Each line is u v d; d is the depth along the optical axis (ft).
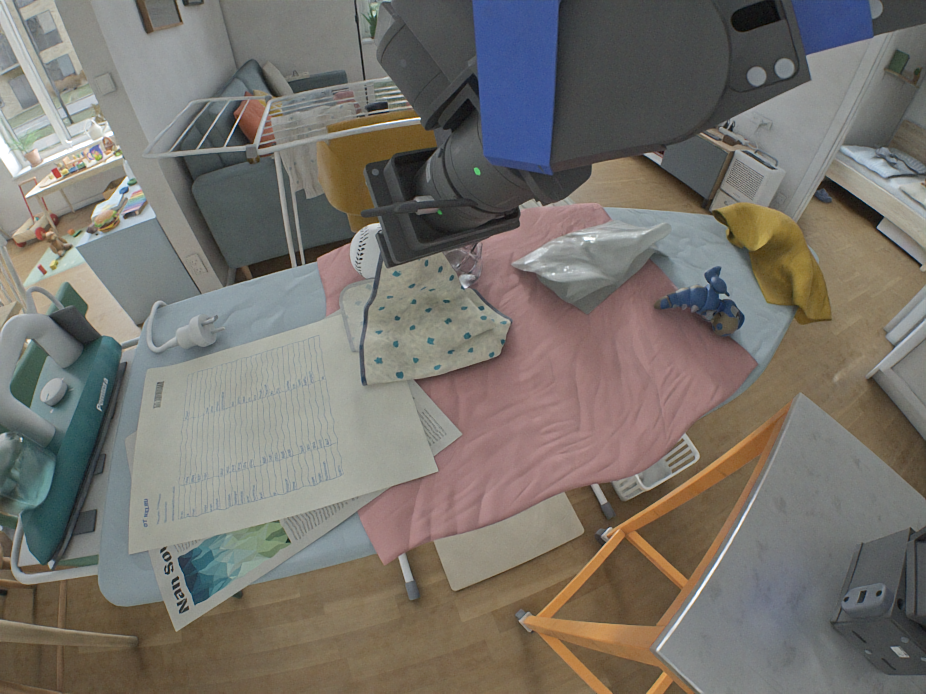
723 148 6.515
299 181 3.461
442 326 1.225
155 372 1.153
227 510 0.876
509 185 0.553
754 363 1.217
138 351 1.236
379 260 1.050
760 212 1.594
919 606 0.484
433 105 0.516
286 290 1.458
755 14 0.296
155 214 4.080
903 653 0.487
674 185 8.375
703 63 0.265
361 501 0.919
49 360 1.064
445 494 0.944
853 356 4.824
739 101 0.291
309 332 1.302
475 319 1.233
